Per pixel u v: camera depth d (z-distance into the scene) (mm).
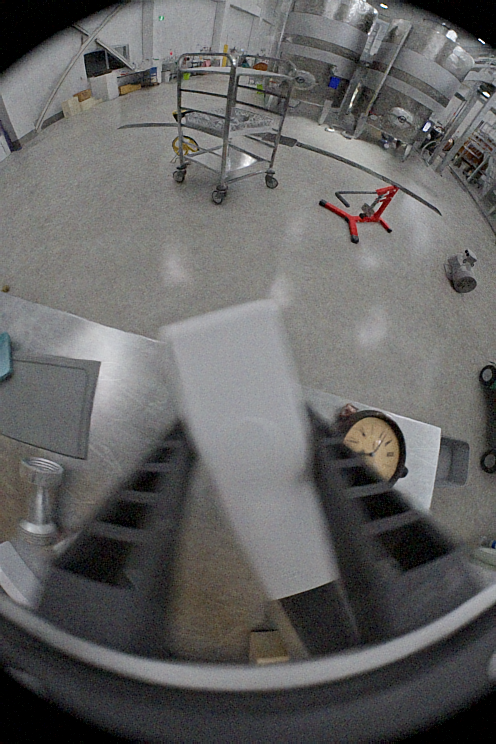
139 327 1212
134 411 291
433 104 1568
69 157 1675
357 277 1593
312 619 152
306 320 1398
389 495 52
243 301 1363
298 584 87
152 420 293
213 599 229
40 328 292
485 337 1784
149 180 1611
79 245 1300
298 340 1350
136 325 1212
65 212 1376
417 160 3459
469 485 1281
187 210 1533
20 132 1506
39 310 299
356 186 2103
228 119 899
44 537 171
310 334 1375
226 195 1522
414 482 327
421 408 1376
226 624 216
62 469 234
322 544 87
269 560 82
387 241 1835
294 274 1489
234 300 1356
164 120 2193
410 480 327
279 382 78
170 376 314
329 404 341
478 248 2472
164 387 308
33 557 182
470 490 1270
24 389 258
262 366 77
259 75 667
